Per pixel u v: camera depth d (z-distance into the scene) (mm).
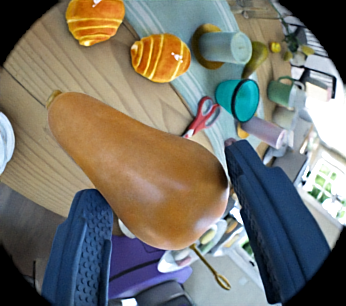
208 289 2048
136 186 69
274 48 393
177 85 324
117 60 244
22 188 243
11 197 819
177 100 344
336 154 1882
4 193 771
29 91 186
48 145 247
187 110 369
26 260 1083
